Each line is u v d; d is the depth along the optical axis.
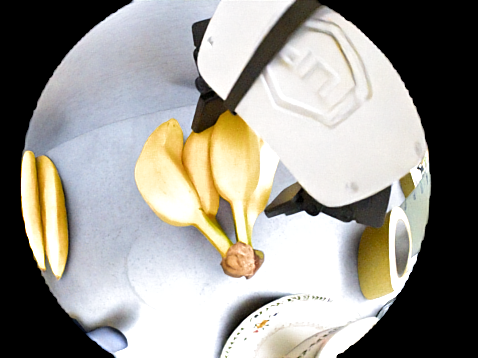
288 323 0.097
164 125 0.151
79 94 0.121
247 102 0.066
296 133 0.059
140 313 0.092
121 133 0.176
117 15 0.060
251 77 0.054
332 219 0.166
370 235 0.142
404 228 0.124
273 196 0.168
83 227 0.114
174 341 0.084
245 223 0.109
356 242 0.155
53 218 0.083
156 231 0.130
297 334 0.092
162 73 0.162
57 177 0.106
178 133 0.157
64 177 0.131
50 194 0.090
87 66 0.099
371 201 0.066
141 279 0.107
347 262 0.141
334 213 0.089
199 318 0.100
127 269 0.108
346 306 0.096
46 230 0.073
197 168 0.132
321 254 0.143
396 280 0.079
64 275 0.082
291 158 0.068
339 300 0.099
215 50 0.059
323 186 0.063
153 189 0.095
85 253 0.103
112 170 0.150
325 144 0.052
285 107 0.056
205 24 0.070
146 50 0.127
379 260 0.108
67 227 0.102
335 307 0.098
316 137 0.053
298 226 0.155
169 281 0.112
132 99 0.171
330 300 0.101
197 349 0.083
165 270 0.116
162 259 0.120
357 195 0.053
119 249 0.115
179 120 0.202
